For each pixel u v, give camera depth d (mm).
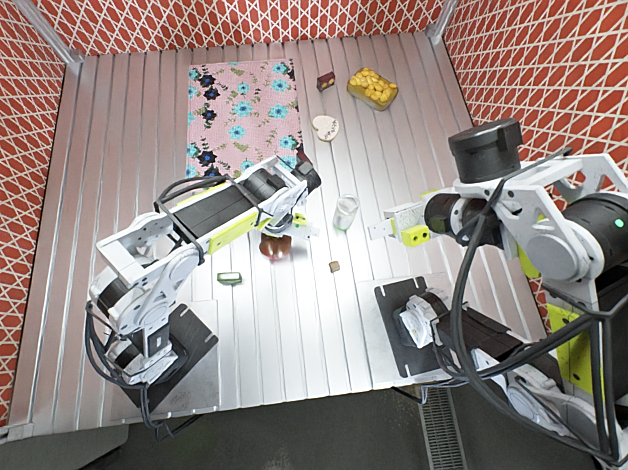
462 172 328
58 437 1020
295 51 1026
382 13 990
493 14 815
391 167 892
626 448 306
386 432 1476
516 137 288
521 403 381
